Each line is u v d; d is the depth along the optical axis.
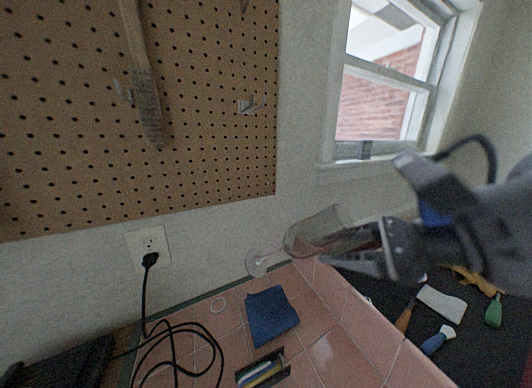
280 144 0.450
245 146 0.381
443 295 0.536
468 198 0.112
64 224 0.270
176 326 0.381
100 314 0.353
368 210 0.783
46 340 0.320
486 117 1.015
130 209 0.308
